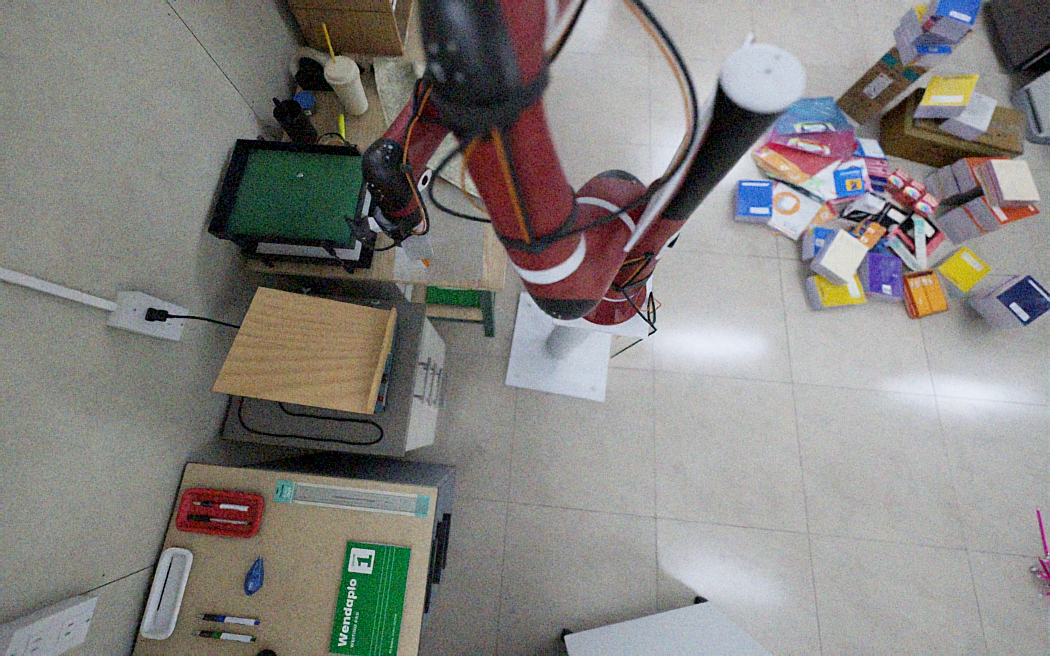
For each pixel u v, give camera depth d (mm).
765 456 1547
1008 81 2009
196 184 850
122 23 670
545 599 1430
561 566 1458
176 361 838
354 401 790
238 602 799
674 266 1771
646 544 1472
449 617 1421
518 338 1682
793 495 1508
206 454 947
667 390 1624
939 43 1601
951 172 1752
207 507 845
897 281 1669
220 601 801
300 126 1028
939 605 1402
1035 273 1729
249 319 813
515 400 1625
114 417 714
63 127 597
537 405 1617
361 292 1417
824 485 1515
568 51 2118
